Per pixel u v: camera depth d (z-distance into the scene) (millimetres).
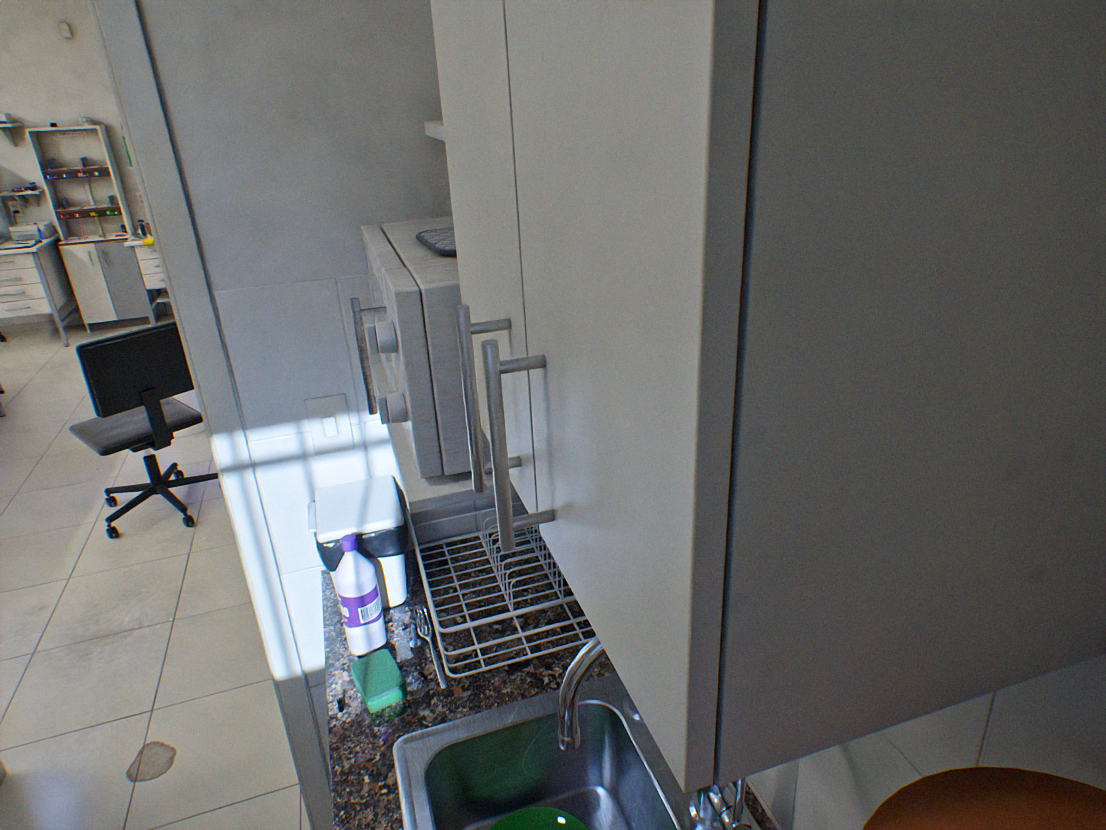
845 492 338
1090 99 298
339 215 1250
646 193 307
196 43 1097
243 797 2039
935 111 277
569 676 789
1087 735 492
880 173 279
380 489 1386
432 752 1070
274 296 1264
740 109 253
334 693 1186
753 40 245
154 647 2609
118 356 2953
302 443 1379
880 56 261
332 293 1293
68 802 2055
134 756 2184
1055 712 513
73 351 5749
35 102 5753
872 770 727
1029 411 358
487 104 538
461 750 1095
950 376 332
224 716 2304
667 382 318
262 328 1278
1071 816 392
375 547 1292
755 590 344
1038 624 430
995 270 316
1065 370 355
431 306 822
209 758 2163
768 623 355
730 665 358
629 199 324
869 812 744
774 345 294
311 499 1427
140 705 2364
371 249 1032
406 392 860
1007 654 431
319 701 1612
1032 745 536
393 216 1279
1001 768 439
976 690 435
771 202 269
